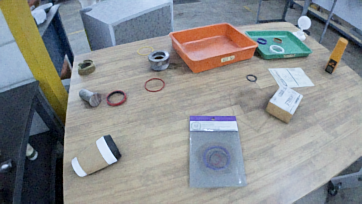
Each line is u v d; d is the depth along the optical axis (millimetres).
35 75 767
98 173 423
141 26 1155
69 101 582
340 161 427
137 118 536
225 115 542
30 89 719
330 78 663
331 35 2888
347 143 462
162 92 605
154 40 827
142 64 706
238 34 771
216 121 515
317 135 487
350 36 2593
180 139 490
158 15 1204
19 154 507
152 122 527
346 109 551
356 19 2889
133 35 1148
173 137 494
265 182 407
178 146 476
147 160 450
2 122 593
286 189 392
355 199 1084
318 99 583
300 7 3445
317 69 699
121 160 449
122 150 467
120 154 422
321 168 419
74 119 532
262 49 776
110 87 624
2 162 482
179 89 613
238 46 786
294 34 873
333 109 552
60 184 1025
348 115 533
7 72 699
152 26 1218
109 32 1026
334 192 1088
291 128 507
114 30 1031
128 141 485
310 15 3488
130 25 1092
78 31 2878
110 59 736
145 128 513
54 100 897
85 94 558
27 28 658
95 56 756
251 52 707
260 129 507
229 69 683
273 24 972
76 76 669
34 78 780
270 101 522
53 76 895
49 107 867
